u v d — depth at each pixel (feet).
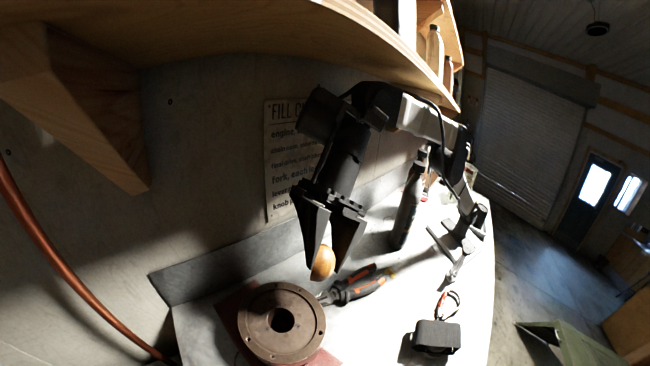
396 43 0.488
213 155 0.830
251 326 0.731
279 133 1.069
